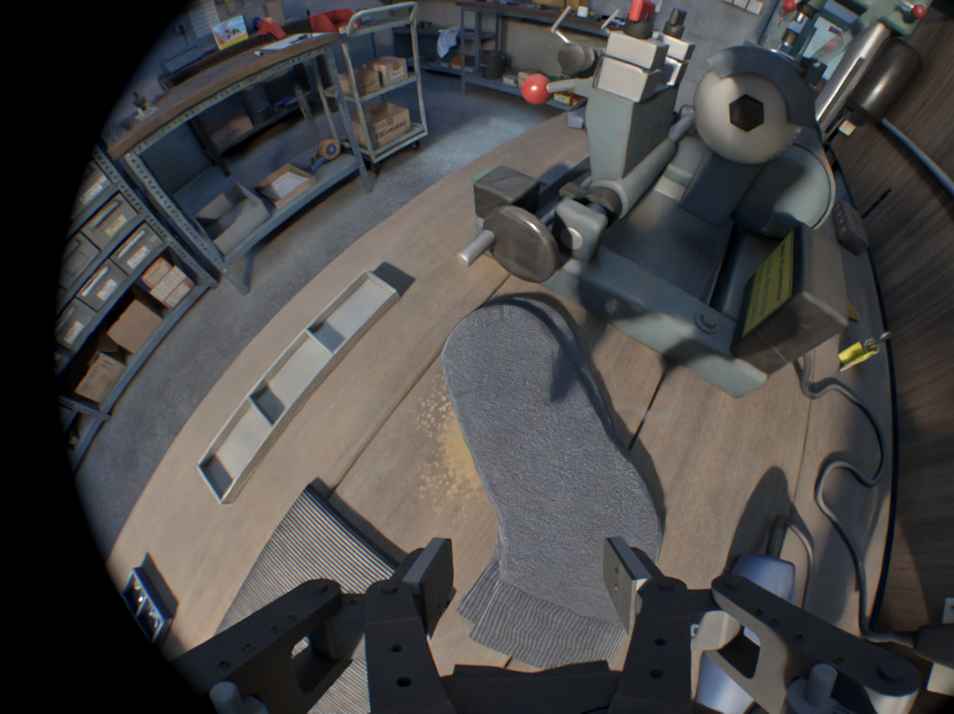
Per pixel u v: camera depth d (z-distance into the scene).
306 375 0.185
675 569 0.174
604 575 0.107
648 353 0.249
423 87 2.332
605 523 0.173
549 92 0.248
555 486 0.179
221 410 0.157
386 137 1.481
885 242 0.404
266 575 0.116
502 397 0.199
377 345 0.210
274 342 0.192
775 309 0.167
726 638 0.060
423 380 0.206
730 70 0.145
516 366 0.211
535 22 1.962
